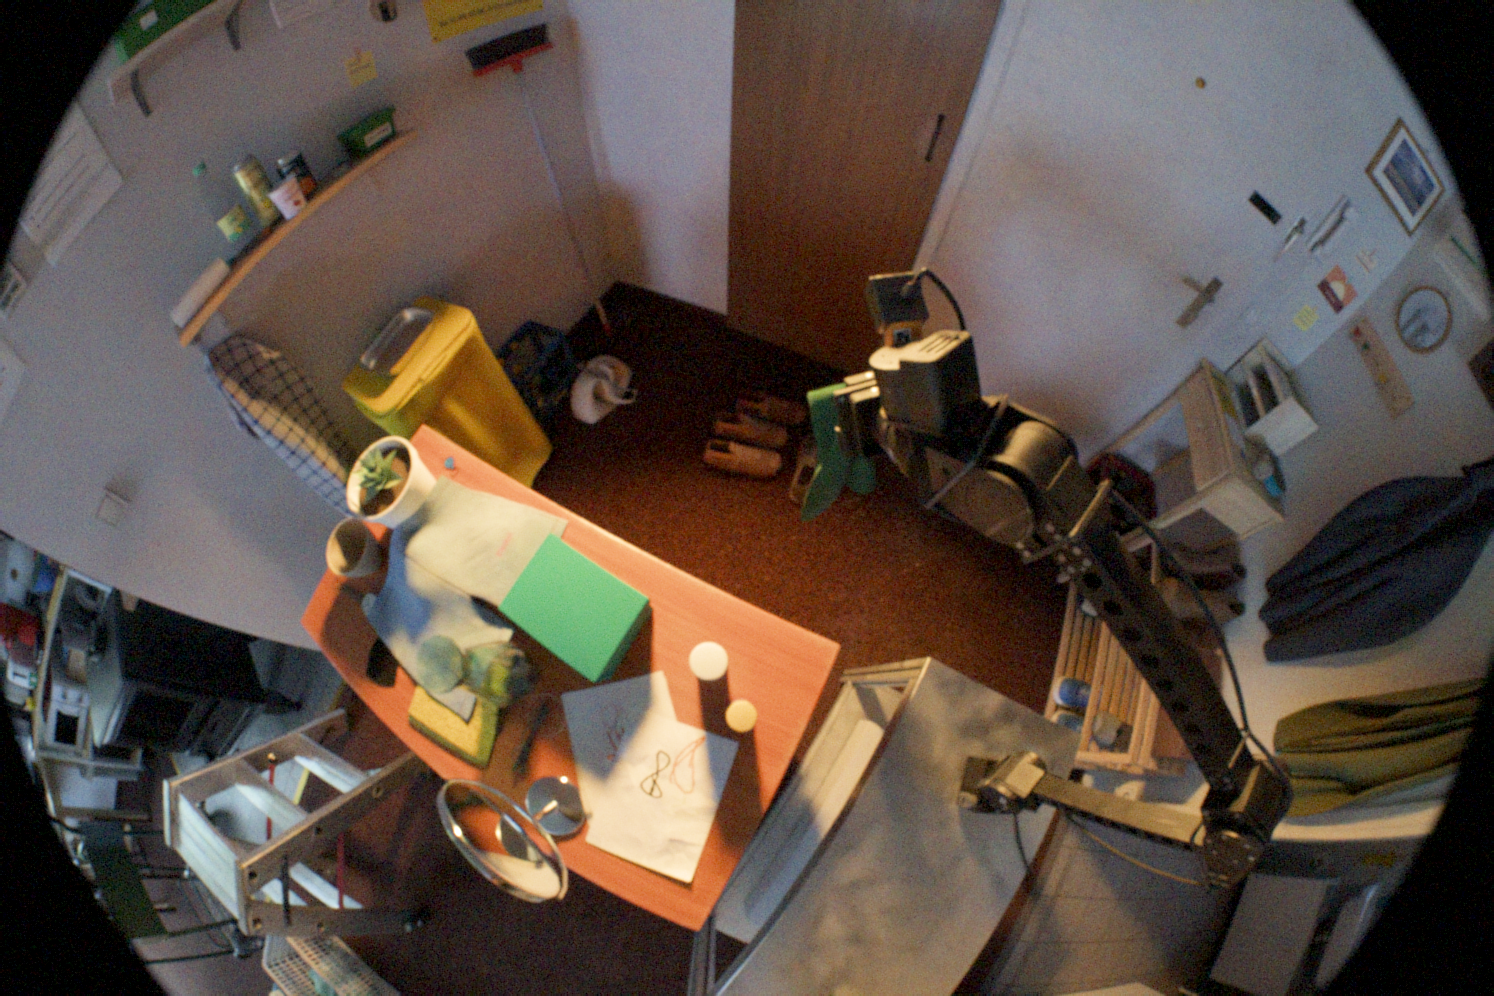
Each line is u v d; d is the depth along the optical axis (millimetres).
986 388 1498
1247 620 678
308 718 1023
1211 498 778
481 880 887
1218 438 771
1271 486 654
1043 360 1263
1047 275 1021
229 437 578
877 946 472
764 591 1396
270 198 428
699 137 1167
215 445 543
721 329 1895
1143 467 1361
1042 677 1268
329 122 487
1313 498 537
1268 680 527
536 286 1476
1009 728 657
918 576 1434
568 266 1589
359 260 769
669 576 607
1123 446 1308
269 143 385
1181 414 1083
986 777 559
